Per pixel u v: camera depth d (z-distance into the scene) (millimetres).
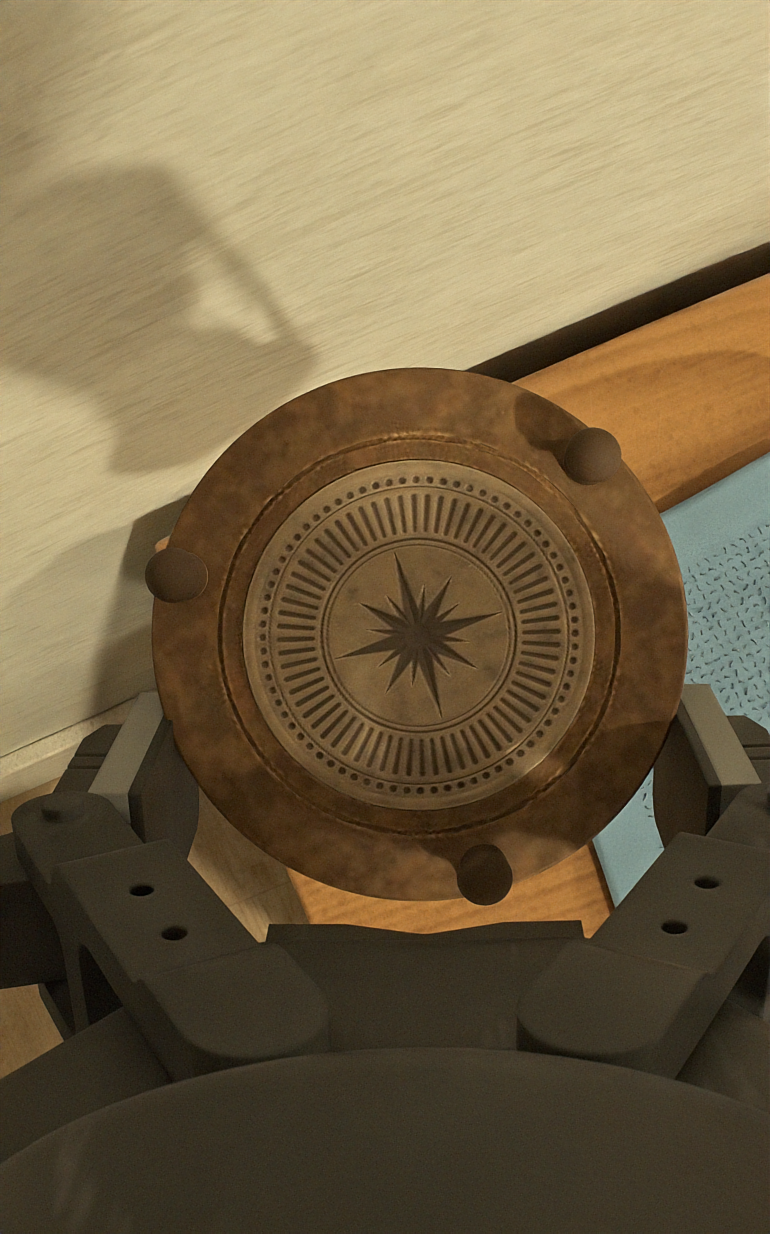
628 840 468
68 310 330
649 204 421
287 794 181
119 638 720
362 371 470
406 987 120
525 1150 61
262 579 180
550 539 178
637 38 307
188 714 181
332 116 291
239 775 181
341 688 180
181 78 252
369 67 276
